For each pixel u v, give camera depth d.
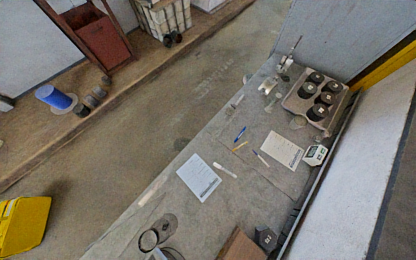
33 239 1.251
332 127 0.841
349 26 0.784
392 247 0.336
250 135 0.825
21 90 1.862
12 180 1.523
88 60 2.191
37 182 1.536
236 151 0.785
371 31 0.744
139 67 2.116
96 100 1.762
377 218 0.376
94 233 1.337
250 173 0.735
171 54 2.231
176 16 2.192
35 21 1.625
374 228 0.367
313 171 0.727
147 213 0.663
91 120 1.811
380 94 0.732
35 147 1.598
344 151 0.679
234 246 0.528
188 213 0.661
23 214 1.217
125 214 0.662
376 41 0.757
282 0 3.080
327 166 0.717
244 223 0.643
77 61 2.132
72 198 1.466
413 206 0.371
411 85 0.586
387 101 0.649
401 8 0.639
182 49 2.310
